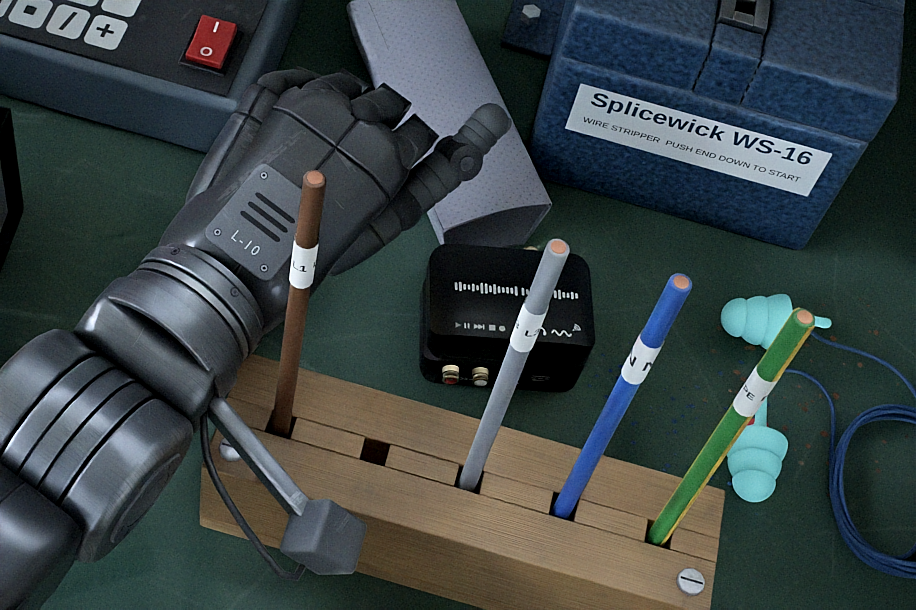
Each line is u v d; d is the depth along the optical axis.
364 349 0.722
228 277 0.589
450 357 0.696
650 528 0.622
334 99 0.612
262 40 0.762
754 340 0.739
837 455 0.714
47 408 0.541
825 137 0.719
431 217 0.758
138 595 0.637
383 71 0.783
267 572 0.650
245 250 0.596
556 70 0.729
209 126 0.750
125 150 0.772
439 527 0.608
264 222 0.599
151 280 0.582
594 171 0.780
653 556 0.613
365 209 0.610
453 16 0.808
